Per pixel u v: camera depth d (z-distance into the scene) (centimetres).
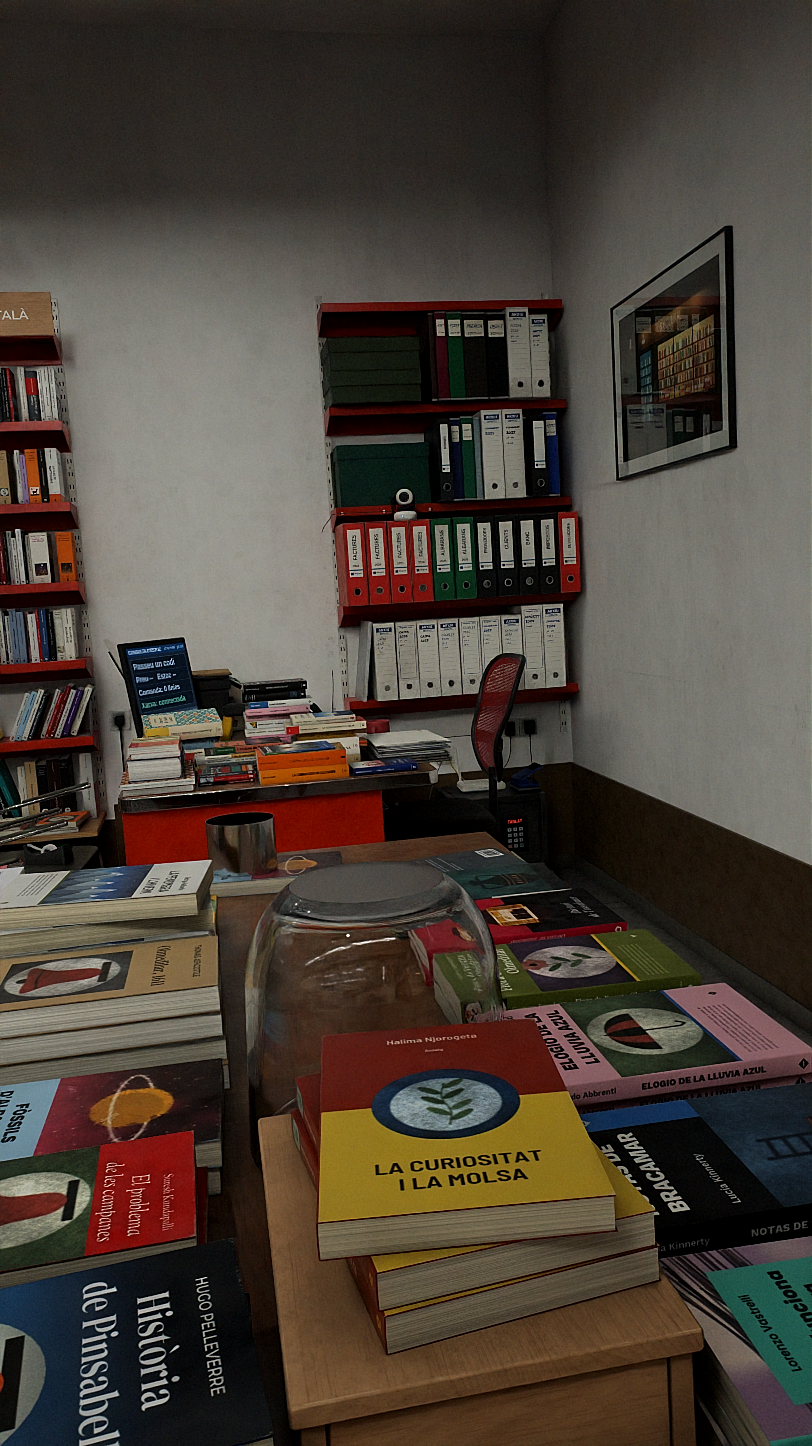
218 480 455.1
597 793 464.4
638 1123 75.7
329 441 460.5
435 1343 51.0
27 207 431.1
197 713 378.4
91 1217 65.0
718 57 318.4
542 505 461.0
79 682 453.4
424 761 348.1
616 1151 72.3
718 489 338.3
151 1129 80.3
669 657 383.9
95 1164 71.1
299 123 446.3
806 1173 68.5
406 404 446.3
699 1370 55.4
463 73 456.1
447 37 453.5
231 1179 80.8
